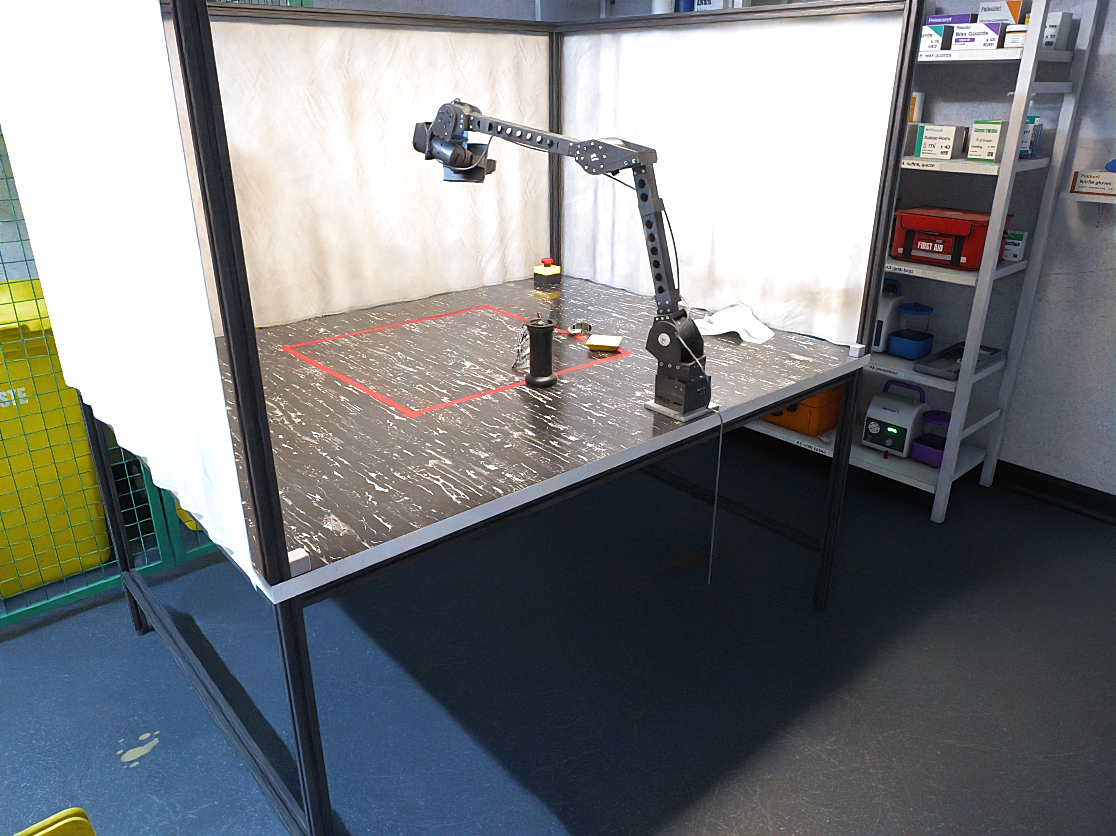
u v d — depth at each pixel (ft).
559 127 9.065
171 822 5.617
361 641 7.436
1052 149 8.981
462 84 8.283
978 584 8.292
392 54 7.695
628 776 5.994
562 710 6.623
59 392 7.151
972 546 8.971
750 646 7.377
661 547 8.944
